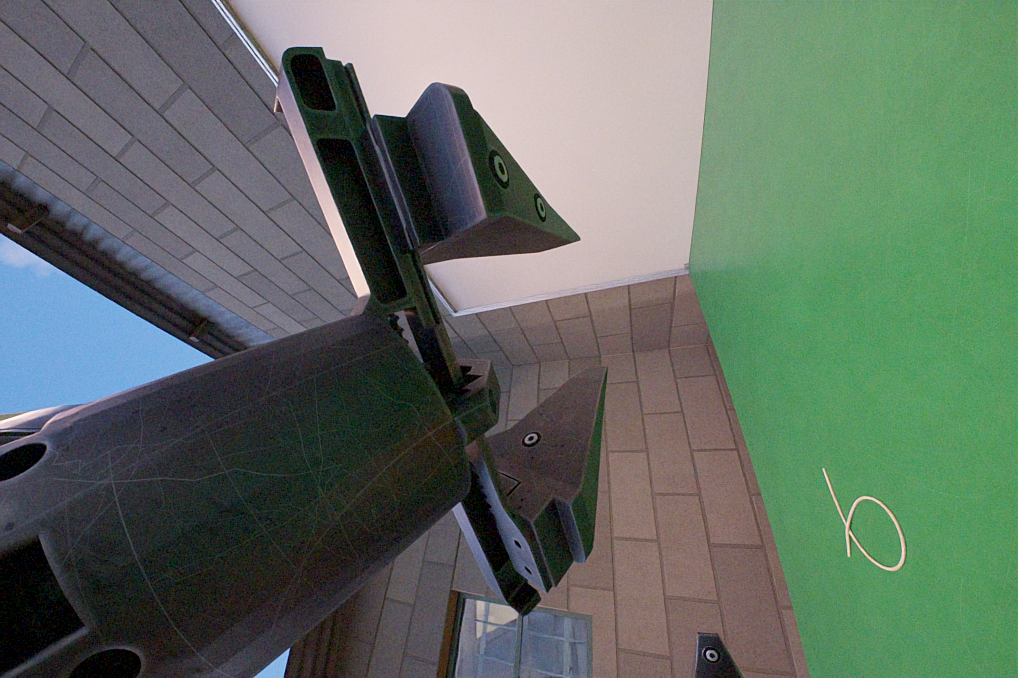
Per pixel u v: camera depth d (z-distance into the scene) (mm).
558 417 122
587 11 593
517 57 670
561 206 970
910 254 257
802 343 457
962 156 199
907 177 248
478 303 1407
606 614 1160
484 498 90
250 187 1085
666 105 714
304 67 62
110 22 679
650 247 1060
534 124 783
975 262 202
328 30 651
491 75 703
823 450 428
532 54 663
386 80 728
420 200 69
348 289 1542
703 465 1328
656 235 1018
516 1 591
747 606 1022
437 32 644
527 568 92
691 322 1500
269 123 891
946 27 189
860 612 358
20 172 1066
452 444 58
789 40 368
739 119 550
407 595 1470
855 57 275
